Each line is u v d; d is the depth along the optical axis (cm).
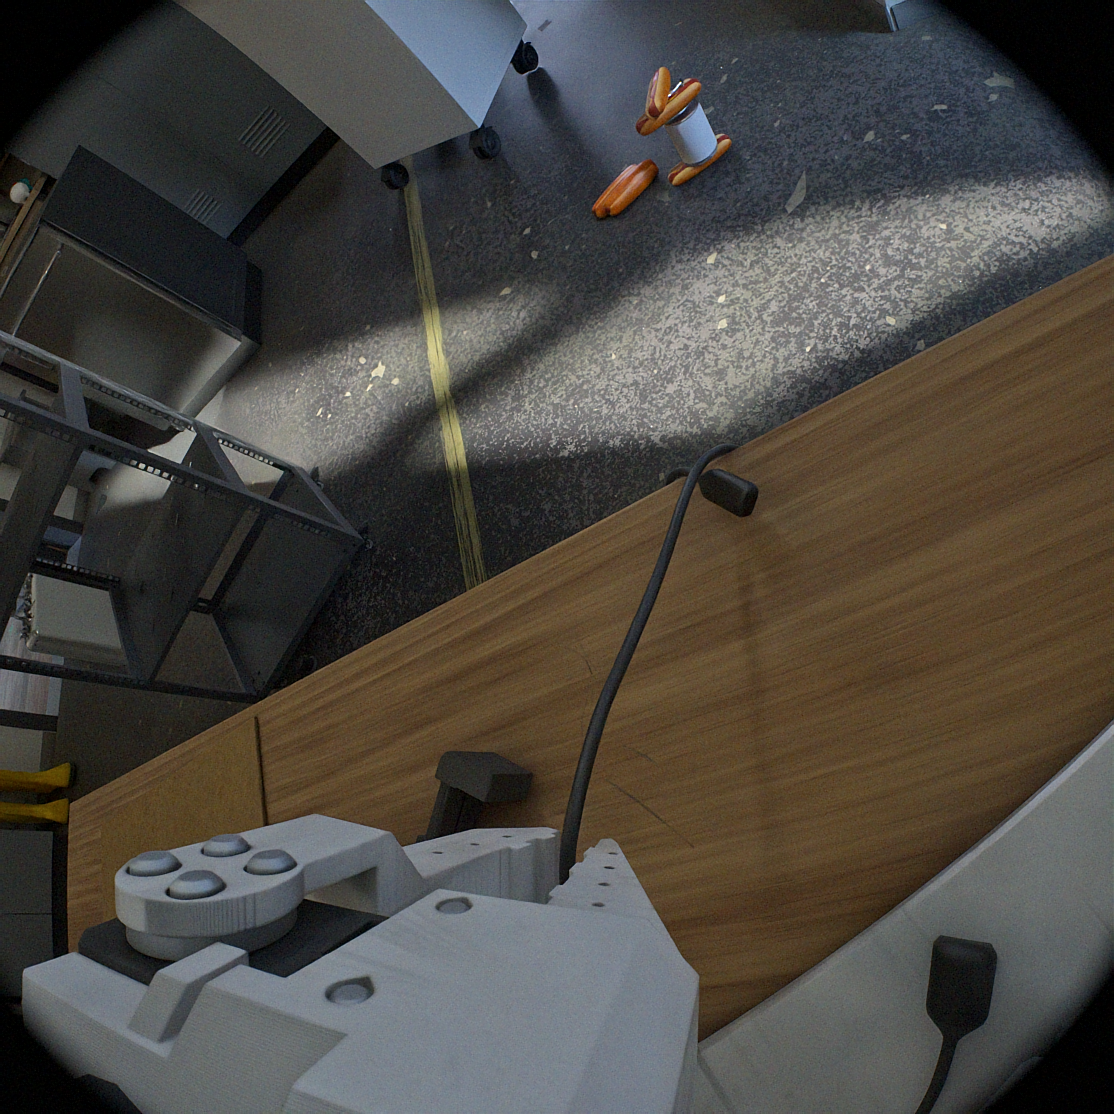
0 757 230.8
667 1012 5.3
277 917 6.4
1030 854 12.5
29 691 297.6
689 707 19.3
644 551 21.7
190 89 202.4
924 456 17.1
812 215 102.1
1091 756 12.3
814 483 18.9
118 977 5.5
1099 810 11.9
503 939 6.0
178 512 136.8
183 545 130.2
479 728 23.9
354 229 204.0
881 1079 12.7
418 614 132.9
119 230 183.0
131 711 208.2
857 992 13.7
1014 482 15.5
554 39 167.5
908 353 86.9
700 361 108.0
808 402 94.3
